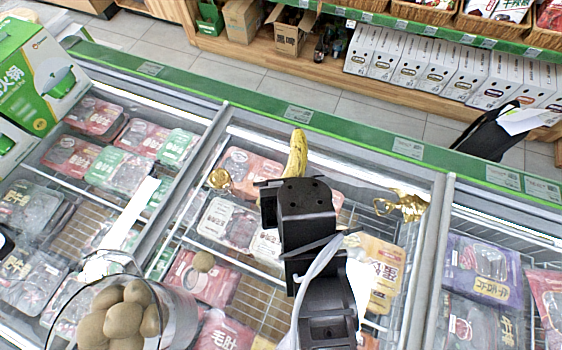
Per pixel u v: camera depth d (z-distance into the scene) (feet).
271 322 2.776
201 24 6.479
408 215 2.078
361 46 5.251
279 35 5.833
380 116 5.873
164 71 2.962
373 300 2.430
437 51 5.105
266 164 2.877
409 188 2.444
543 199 2.118
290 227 0.862
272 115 2.587
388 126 5.745
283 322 2.604
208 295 2.474
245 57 6.671
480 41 4.398
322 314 0.773
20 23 2.391
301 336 0.750
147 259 2.062
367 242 2.539
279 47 6.118
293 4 5.149
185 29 6.775
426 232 2.035
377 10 4.658
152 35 7.440
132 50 7.187
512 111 3.995
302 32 5.940
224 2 6.808
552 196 2.133
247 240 2.835
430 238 2.012
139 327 1.259
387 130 5.699
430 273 1.903
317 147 2.585
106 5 7.585
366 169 2.463
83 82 2.886
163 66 3.010
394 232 3.139
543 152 5.316
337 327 0.785
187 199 3.105
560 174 5.090
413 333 1.742
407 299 2.153
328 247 0.735
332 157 2.530
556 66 4.707
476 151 4.324
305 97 6.204
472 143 4.321
